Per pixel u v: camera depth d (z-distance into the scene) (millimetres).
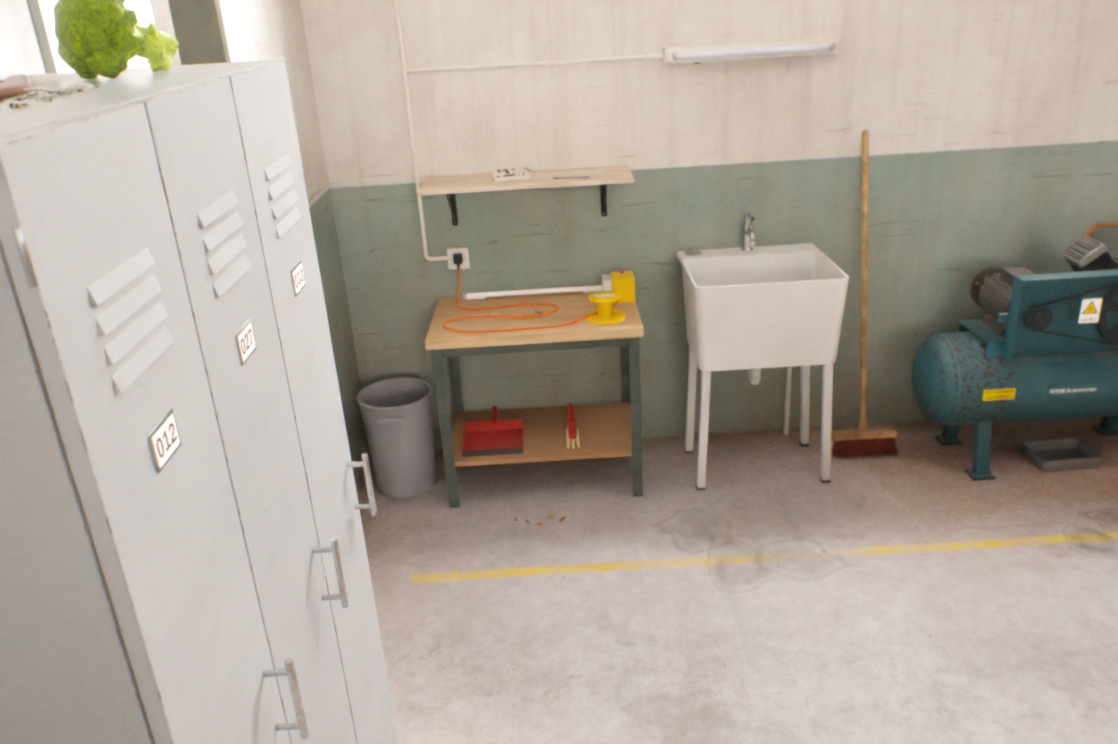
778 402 4001
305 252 1575
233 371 1196
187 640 1006
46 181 780
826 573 3085
